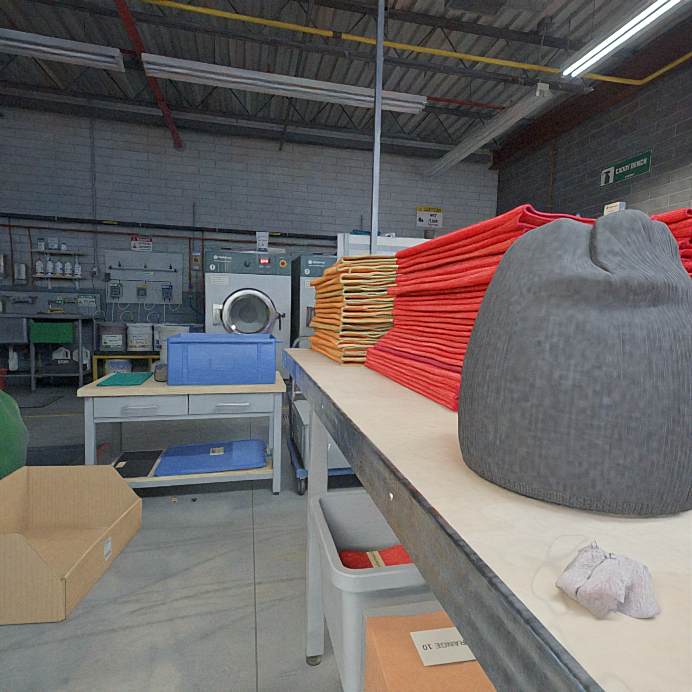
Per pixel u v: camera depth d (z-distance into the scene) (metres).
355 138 6.159
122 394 2.170
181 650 1.333
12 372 5.425
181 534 1.991
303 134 5.896
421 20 3.804
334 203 6.161
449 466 0.339
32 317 4.882
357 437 0.424
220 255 4.404
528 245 0.306
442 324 0.684
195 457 2.531
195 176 5.723
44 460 2.756
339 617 0.939
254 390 2.315
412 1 3.673
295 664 1.287
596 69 4.574
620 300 0.267
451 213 6.572
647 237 0.278
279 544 1.920
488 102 5.344
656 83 4.189
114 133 5.478
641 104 4.333
